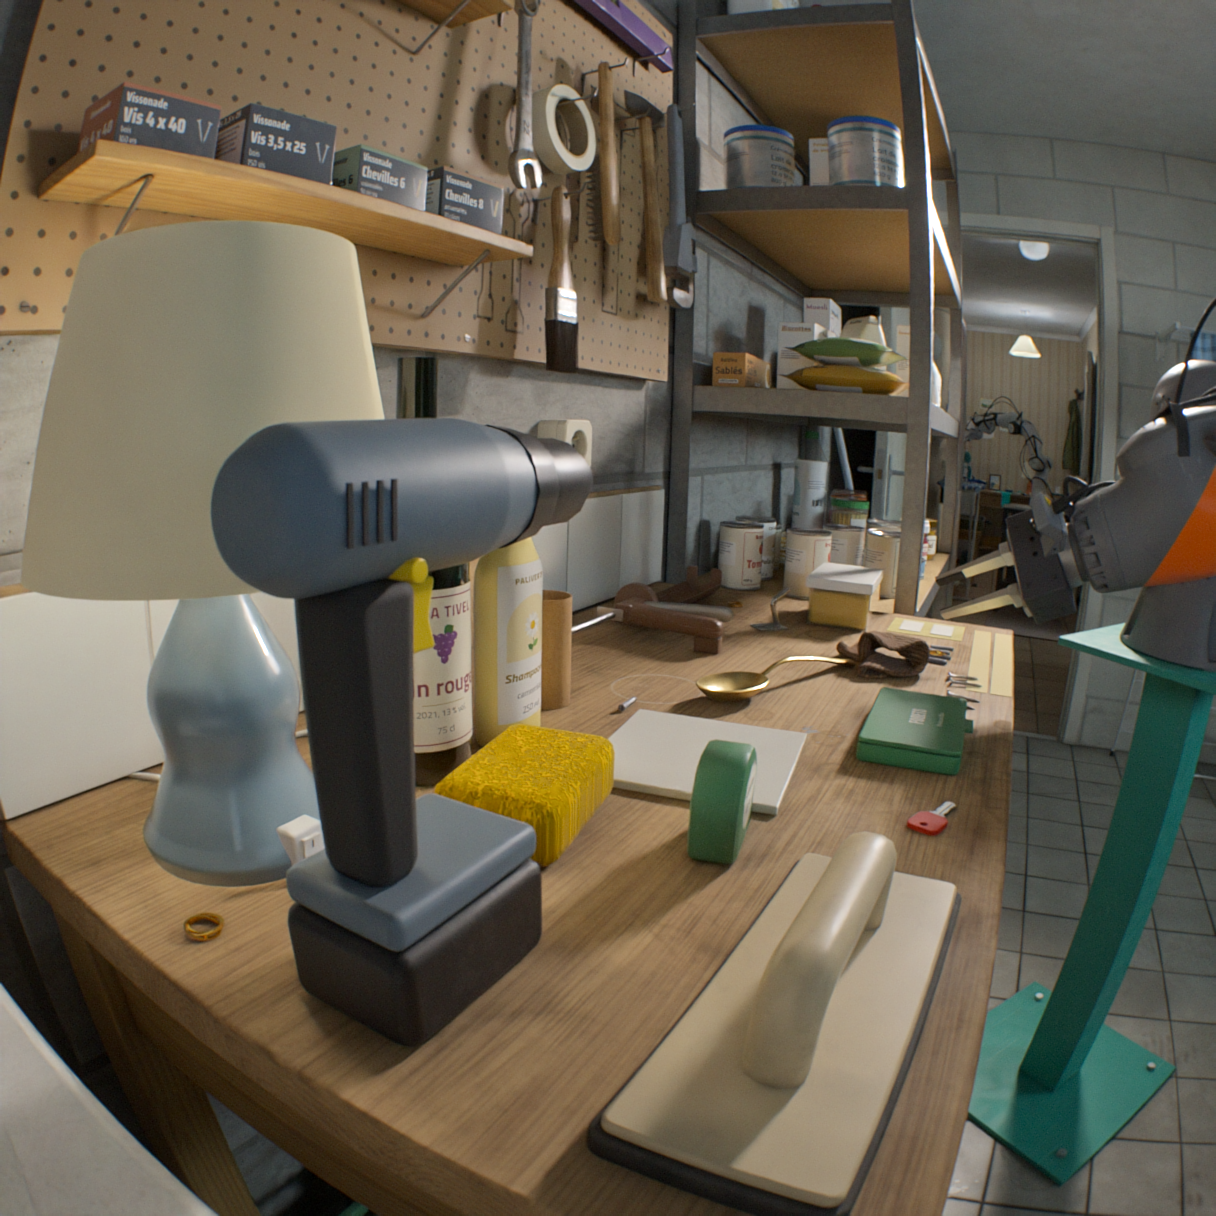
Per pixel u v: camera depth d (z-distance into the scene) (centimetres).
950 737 59.4
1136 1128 96.5
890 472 232.3
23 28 31.6
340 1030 29.6
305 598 26.8
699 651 90.4
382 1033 29.0
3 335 39.0
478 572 58.9
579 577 106.5
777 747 61.3
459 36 66.8
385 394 73.4
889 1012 29.0
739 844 45.4
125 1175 21.4
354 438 24.8
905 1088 26.4
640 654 88.7
